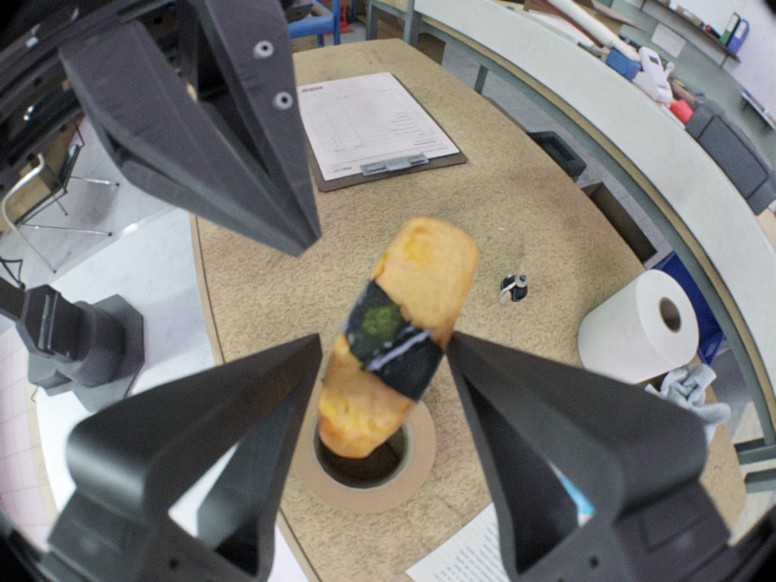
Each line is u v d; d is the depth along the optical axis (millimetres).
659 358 209
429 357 79
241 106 65
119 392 343
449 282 85
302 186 73
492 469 62
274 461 62
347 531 218
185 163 53
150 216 1326
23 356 852
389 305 81
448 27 624
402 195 401
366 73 573
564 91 430
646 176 365
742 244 241
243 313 308
